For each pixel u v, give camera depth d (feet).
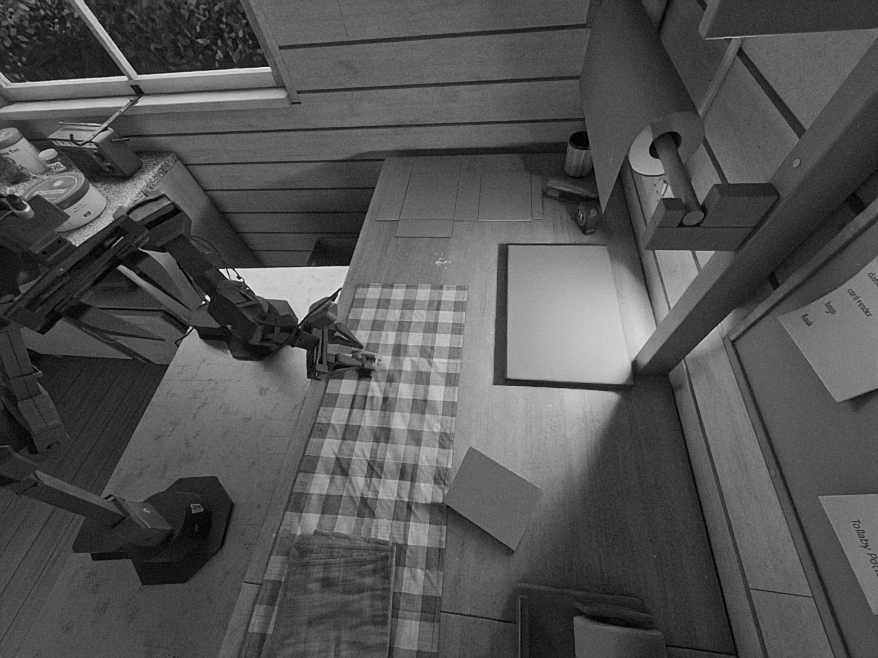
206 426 2.949
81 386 6.247
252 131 4.196
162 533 2.226
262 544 2.010
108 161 4.067
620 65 1.838
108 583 2.398
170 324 4.922
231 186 4.899
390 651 1.707
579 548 1.863
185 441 2.895
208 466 2.766
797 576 1.314
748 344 1.561
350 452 2.235
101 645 2.218
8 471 1.423
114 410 5.927
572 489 2.015
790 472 1.316
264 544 2.009
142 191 4.134
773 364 1.417
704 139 2.055
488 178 3.598
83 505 1.820
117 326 1.288
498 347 2.552
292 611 1.795
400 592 1.828
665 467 2.032
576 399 2.294
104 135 3.922
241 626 1.817
